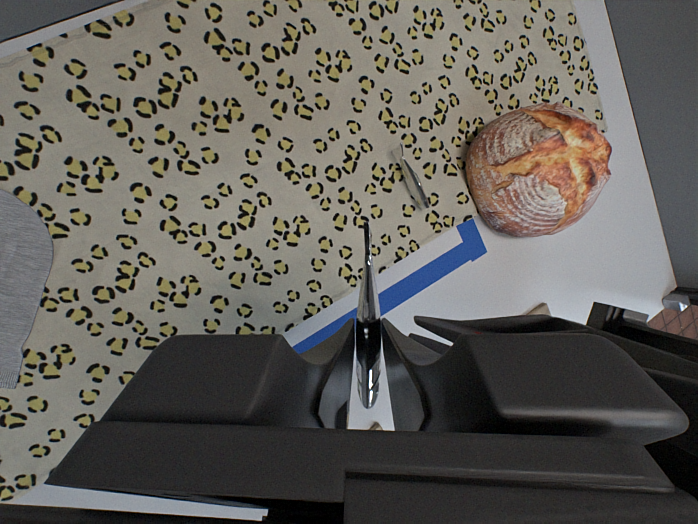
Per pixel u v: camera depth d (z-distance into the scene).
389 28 0.343
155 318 0.311
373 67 0.343
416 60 0.356
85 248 0.286
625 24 0.418
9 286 0.272
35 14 0.249
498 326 0.129
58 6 0.252
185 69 0.292
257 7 0.303
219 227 0.317
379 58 0.344
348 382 0.107
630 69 0.439
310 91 0.327
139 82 0.283
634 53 0.425
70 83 0.269
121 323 0.303
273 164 0.324
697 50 0.372
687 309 1.741
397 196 0.370
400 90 0.355
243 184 0.319
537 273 0.448
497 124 0.336
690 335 1.779
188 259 0.313
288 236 0.339
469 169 0.368
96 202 0.285
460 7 0.364
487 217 0.380
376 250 0.370
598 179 0.316
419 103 0.363
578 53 0.421
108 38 0.273
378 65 0.344
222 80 0.302
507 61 0.391
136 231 0.296
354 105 0.342
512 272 0.434
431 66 0.362
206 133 0.304
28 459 0.294
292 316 0.351
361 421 0.394
